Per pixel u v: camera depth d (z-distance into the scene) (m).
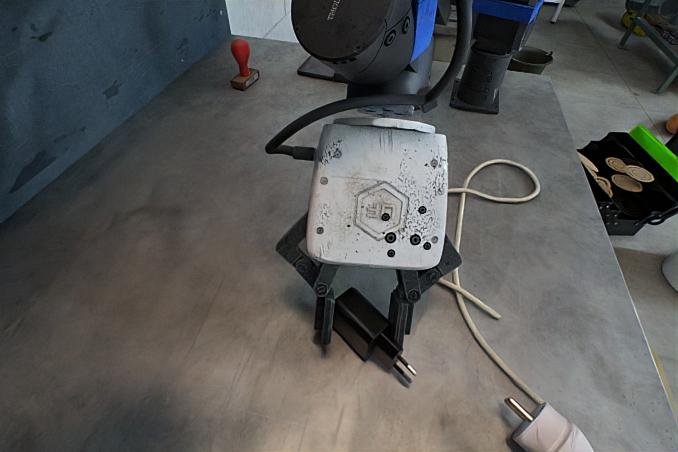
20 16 0.366
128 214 0.404
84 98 0.457
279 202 0.425
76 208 0.408
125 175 0.449
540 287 0.355
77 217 0.399
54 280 0.343
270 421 0.266
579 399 0.284
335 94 0.607
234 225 0.398
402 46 0.190
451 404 0.278
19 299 0.328
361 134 0.233
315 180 0.241
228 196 0.429
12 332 0.307
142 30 0.528
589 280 0.363
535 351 0.310
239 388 0.282
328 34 0.176
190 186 0.439
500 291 0.350
